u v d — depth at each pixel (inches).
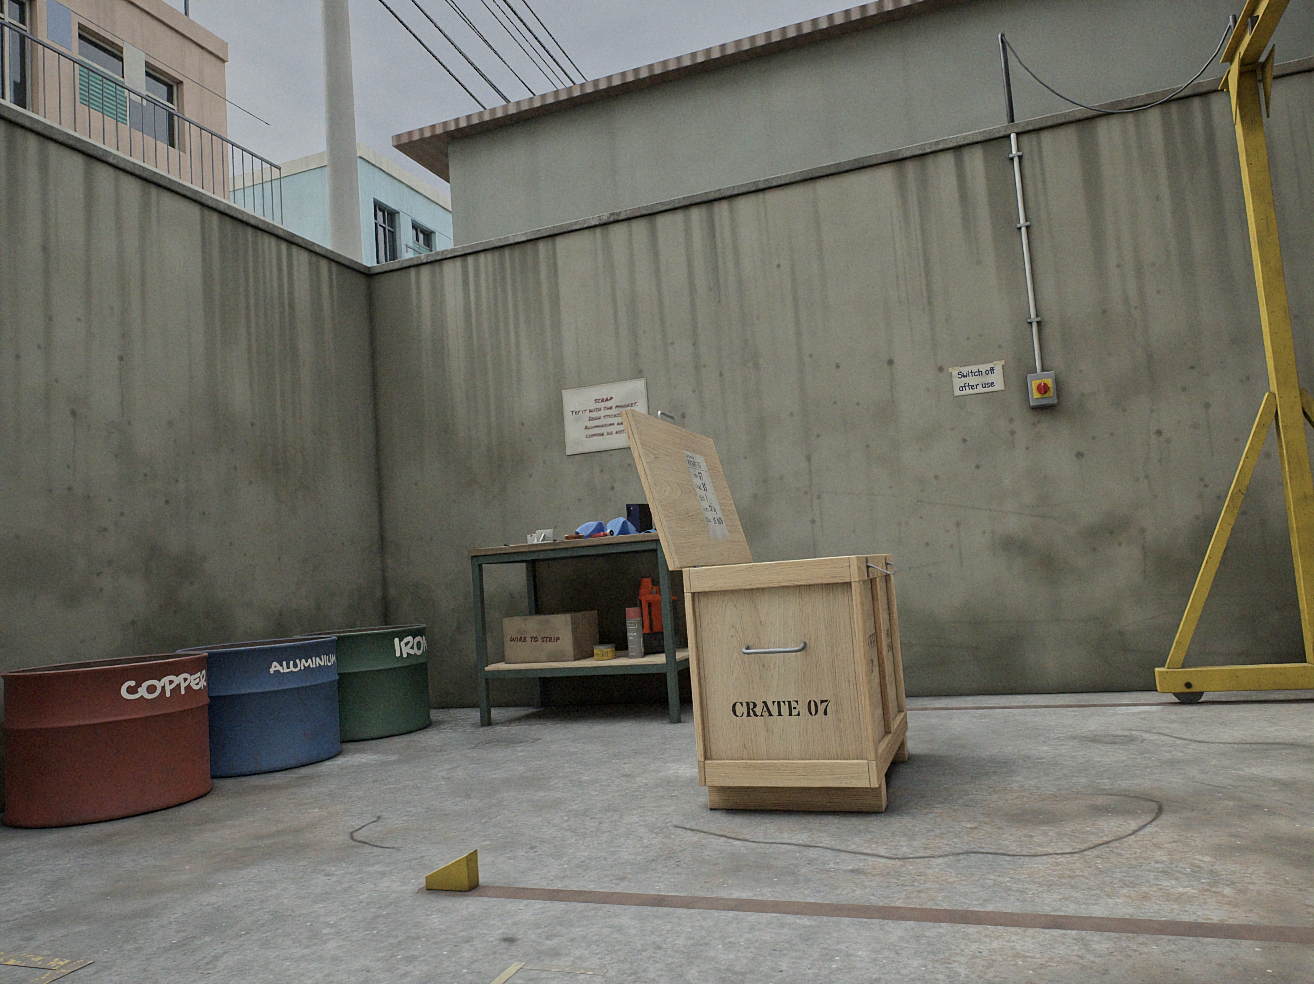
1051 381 145.44
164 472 142.53
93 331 133.53
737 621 89.02
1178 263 142.50
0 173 122.96
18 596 119.55
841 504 158.46
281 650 130.66
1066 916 57.57
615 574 172.34
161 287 145.48
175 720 111.89
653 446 96.22
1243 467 126.06
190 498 146.64
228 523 153.36
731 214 168.24
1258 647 136.08
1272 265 125.66
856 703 84.70
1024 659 147.06
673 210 172.26
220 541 151.41
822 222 162.29
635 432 93.02
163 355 144.54
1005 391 150.23
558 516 177.10
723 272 168.17
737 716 88.48
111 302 136.79
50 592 123.61
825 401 160.39
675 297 171.17
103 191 137.41
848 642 85.25
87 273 133.56
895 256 157.56
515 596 179.39
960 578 151.08
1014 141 151.05
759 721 87.74
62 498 126.53
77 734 105.26
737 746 88.35
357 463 186.07
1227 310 139.84
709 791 90.76
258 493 160.27
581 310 177.78
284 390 168.75
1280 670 122.80
